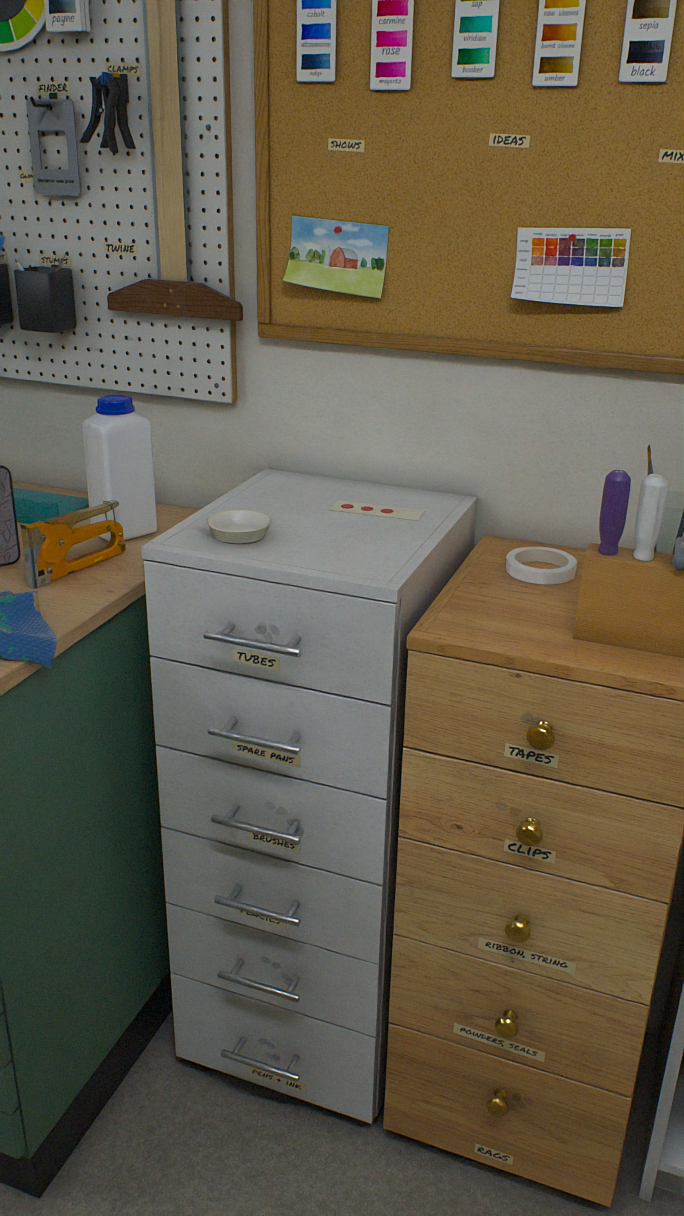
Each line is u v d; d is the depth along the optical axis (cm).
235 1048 167.7
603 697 122.4
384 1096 171.4
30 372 180.6
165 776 153.5
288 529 145.9
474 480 160.3
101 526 155.1
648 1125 169.9
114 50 152.5
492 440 156.8
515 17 132.6
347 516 151.4
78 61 155.4
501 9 132.8
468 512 156.6
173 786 153.7
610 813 128.2
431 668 129.5
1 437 190.9
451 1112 158.8
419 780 136.9
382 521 149.7
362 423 163.5
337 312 156.5
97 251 166.2
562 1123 151.2
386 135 144.0
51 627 136.2
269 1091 176.2
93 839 152.1
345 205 149.8
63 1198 157.8
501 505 160.3
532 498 158.0
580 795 128.7
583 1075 146.2
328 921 152.8
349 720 137.3
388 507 155.2
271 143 150.3
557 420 152.0
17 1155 147.5
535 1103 151.7
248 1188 159.8
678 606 122.5
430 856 141.1
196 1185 160.1
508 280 145.5
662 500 120.0
